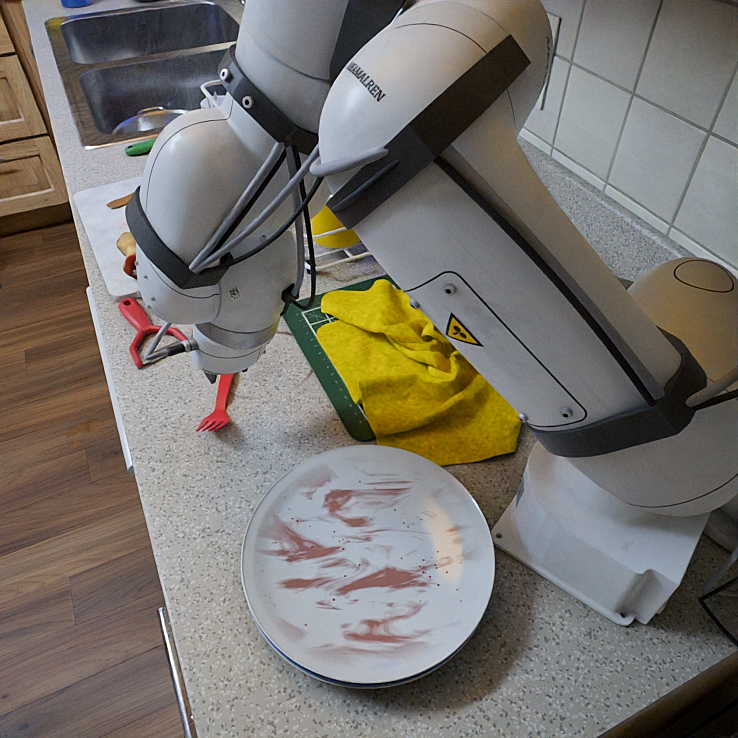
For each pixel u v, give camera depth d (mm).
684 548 448
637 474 277
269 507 528
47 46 1450
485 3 263
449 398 632
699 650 469
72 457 1721
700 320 314
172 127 357
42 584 1458
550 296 235
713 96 594
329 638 456
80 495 1633
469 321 255
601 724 434
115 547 1525
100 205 917
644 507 300
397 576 494
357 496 547
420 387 637
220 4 1673
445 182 222
